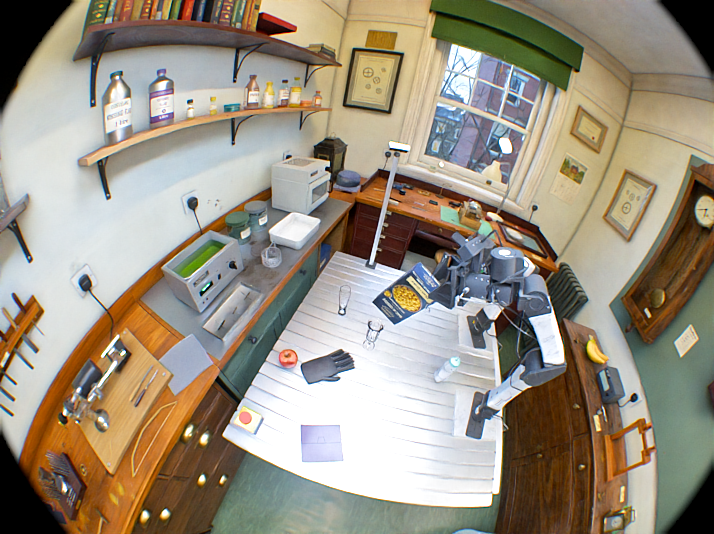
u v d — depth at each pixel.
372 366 0.846
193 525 0.352
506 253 0.398
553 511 0.416
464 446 0.622
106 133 0.247
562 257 1.768
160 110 0.377
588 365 0.851
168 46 0.304
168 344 0.543
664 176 0.493
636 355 0.637
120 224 0.478
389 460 0.575
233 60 0.611
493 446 0.617
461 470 0.550
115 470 0.172
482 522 0.712
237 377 0.730
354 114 1.659
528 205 1.646
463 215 1.436
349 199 1.551
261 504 0.725
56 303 0.235
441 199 1.779
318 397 0.713
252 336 0.789
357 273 1.245
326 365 0.793
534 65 0.927
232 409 0.720
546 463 0.705
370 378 0.805
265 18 0.457
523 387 0.499
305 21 0.802
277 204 1.264
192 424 0.463
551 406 0.934
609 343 0.920
